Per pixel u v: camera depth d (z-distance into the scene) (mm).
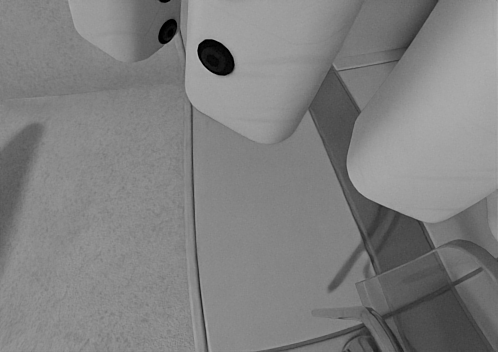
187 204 203
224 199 208
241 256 170
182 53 298
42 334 118
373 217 187
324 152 241
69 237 177
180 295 151
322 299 140
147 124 284
